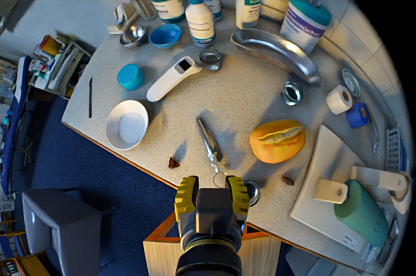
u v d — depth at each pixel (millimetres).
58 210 871
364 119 137
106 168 1462
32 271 1323
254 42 278
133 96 370
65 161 1668
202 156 319
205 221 88
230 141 303
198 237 100
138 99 366
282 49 250
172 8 276
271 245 376
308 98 245
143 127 355
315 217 220
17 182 2300
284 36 230
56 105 1805
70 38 819
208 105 317
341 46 133
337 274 397
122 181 1404
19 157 2257
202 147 320
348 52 123
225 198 92
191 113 327
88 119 414
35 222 947
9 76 1195
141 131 356
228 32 300
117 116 367
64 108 1728
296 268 709
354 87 169
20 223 2336
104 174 1469
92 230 1018
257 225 281
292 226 255
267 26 264
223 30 304
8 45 834
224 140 307
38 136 1947
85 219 936
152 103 354
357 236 153
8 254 1415
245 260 398
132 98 371
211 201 91
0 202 1982
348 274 284
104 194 1466
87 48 993
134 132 361
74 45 815
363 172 137
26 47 1009
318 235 228
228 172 303
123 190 1400
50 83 901
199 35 274
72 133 1641
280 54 259
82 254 908
